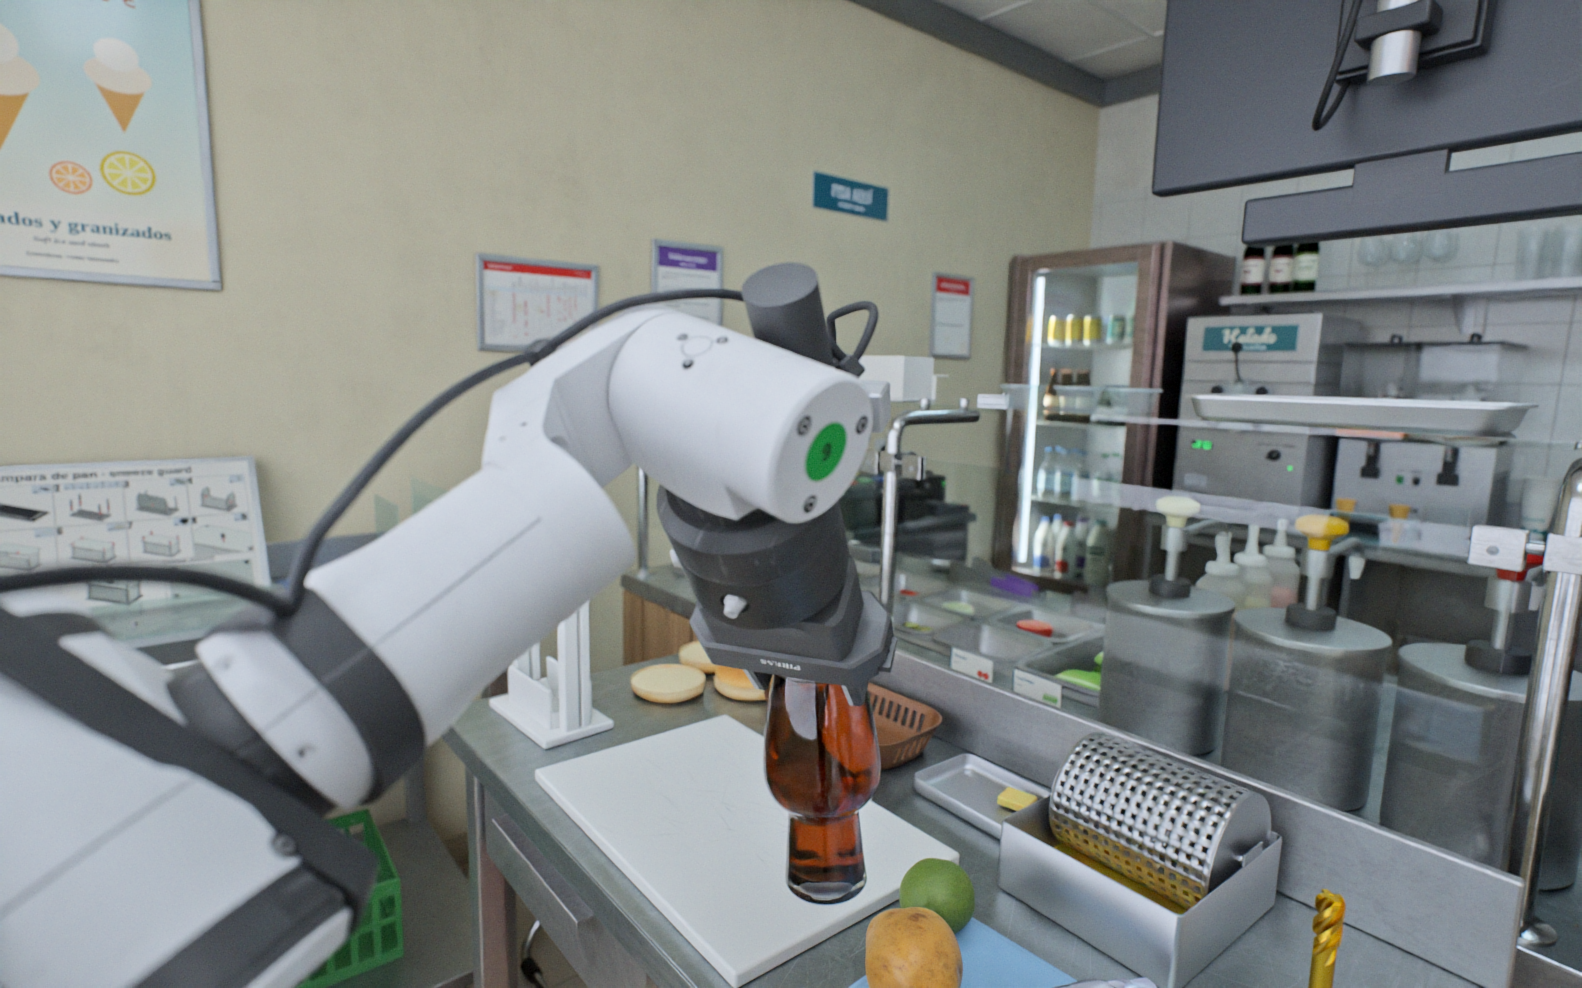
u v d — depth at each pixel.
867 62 2.729
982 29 3.002
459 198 1.953
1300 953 0.675
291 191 1.732
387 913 1.613
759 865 0.757
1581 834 0.772
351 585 0.252
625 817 0.833
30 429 1.515
